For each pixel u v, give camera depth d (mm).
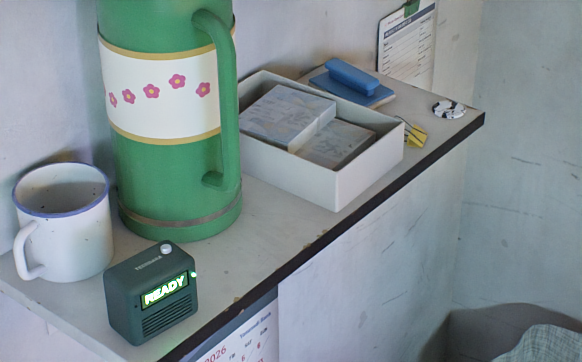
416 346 1935
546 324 1770
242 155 1130
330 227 1061
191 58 929
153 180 1000
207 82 951
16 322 1080
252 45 1223
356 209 1086
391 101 1271
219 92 912
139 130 970
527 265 1825
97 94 1053
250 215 1079
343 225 1075
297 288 1511
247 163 1131
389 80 1314
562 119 1644
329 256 1552
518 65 1652
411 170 1151
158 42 915
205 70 943
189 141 974
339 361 1705
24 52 960
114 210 1088
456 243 1909
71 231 958
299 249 1031
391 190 1131
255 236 1049
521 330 1904
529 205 1763
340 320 1655
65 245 965
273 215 1079
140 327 904
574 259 1752
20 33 949
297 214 1080
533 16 1595
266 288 1001
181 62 927
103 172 999
